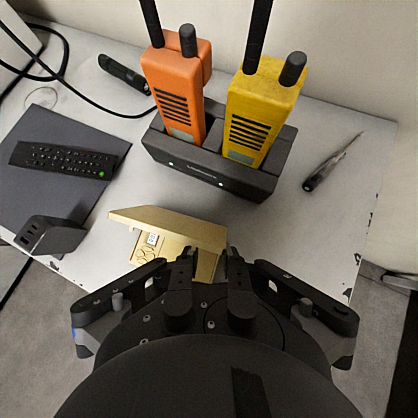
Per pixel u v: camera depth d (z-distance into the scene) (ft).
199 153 0.617
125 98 0.932
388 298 2.856
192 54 0.383
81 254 0.745
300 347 0.168
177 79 0.402
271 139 0.447
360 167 0.746
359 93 0.750
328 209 0.713
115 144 0.852
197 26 0.788
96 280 0.714
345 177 0.740
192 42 0.361
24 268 3.406
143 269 0.326
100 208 0.790
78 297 3.225
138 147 0.852
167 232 0.441
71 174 0.766
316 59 0.707
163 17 0.817
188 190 0.779
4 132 0.938
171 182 0.794
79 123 0.900
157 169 0.816
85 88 0.970
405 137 0.835
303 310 0.233
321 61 0.706
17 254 3.032
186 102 0.460
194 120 0.517
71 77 0.998
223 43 0.806
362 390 2.599
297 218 0.714
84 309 0.217
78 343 0.218
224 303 0.233
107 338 0.180
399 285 2.639
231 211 0.741
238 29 0.730
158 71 0.405
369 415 2.526
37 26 1.081
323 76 0.751
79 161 0.771
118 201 0.791
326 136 0.792
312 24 0.619
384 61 0.625
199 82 0.427
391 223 1.581
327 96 0.819
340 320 0.202
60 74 0.980
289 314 0.274
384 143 0.763
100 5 0.898
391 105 0.739
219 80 0.914
